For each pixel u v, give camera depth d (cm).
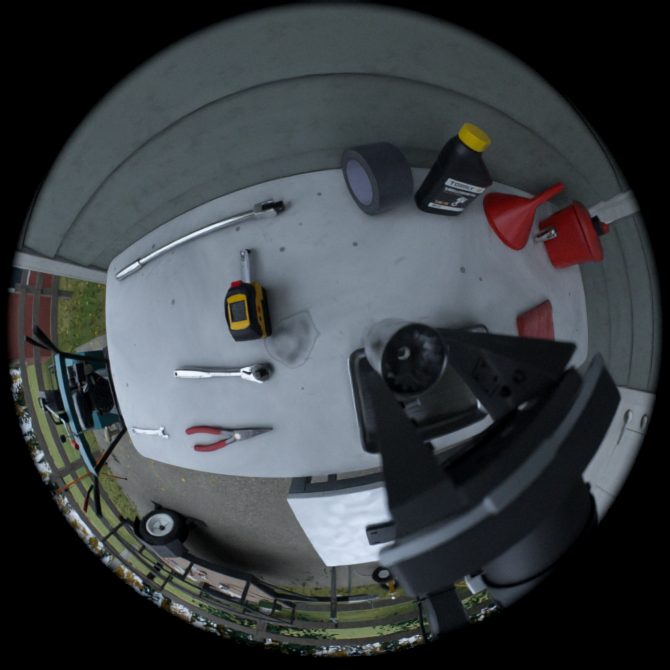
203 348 30.9
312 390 30.9
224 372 29.6
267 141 21.1
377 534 26.0
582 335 30.9
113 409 69.0
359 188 28.9
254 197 30.9
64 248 12.7
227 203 30.9
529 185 28.2
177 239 29.0
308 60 7.6
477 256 30.9
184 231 30.9
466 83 7.7
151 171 16.4
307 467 30.9
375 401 9.6
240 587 54.8
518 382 5.2
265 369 29.6
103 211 15.9
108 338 30.9
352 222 30.9
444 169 19.3
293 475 30.9
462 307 30.9
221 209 30.9
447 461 7.8
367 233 30.9
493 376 7.4
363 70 9.6
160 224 31.0
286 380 30.9
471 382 10.1
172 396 30.9
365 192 29.1
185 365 30.9
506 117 11.1
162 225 30.9
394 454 5.8
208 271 30.9
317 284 30.9
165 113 7.8
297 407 30.9
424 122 18.7
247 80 8.8
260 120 16.7
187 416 30.9
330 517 27.0
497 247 30.9
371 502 27.0
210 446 29.9
